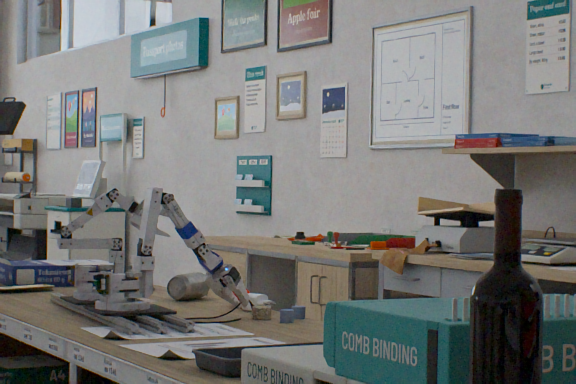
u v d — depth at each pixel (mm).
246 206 8181
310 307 6142
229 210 8556
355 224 7088
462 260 5047
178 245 9328
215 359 1984
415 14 6578
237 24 8459
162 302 3130
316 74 7508
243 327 2631
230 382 1916
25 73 12921
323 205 7413
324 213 7402
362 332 1544
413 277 5410
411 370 1448
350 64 7159
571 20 5496
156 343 2340
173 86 9451
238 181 8291
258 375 1784
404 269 5472
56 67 12001
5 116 8375
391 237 6568
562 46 5534
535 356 1284
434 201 5725
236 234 8454
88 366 2290
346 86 7179
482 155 5739
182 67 9107
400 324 1470
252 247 6681
